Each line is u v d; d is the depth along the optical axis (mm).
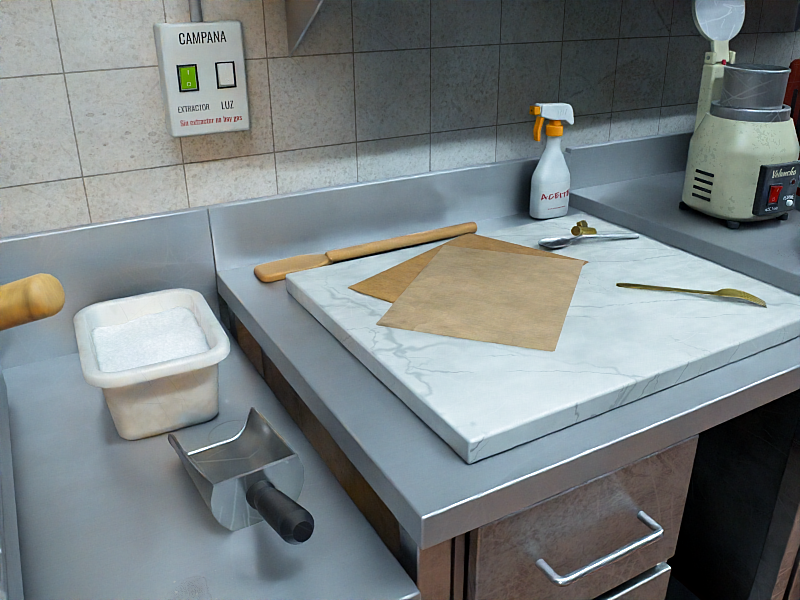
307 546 728
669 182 1554
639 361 831
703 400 807
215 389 927
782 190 1239
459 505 654
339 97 1197
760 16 1627
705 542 1423
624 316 941
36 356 1082
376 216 1290
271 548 726
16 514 770
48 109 990
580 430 757
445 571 718
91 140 1032
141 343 949
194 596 668
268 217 1189
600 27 1412
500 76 1338
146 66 1033
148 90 1046
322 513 774
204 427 924
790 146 1226
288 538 651
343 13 1148
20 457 865
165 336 966
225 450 877
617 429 758
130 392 861
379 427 766
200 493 761
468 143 1357
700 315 942
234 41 1035
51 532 745
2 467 714
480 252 1157
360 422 775
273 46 1113
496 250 1169
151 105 1056
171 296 1054
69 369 1064
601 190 1497
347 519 765
